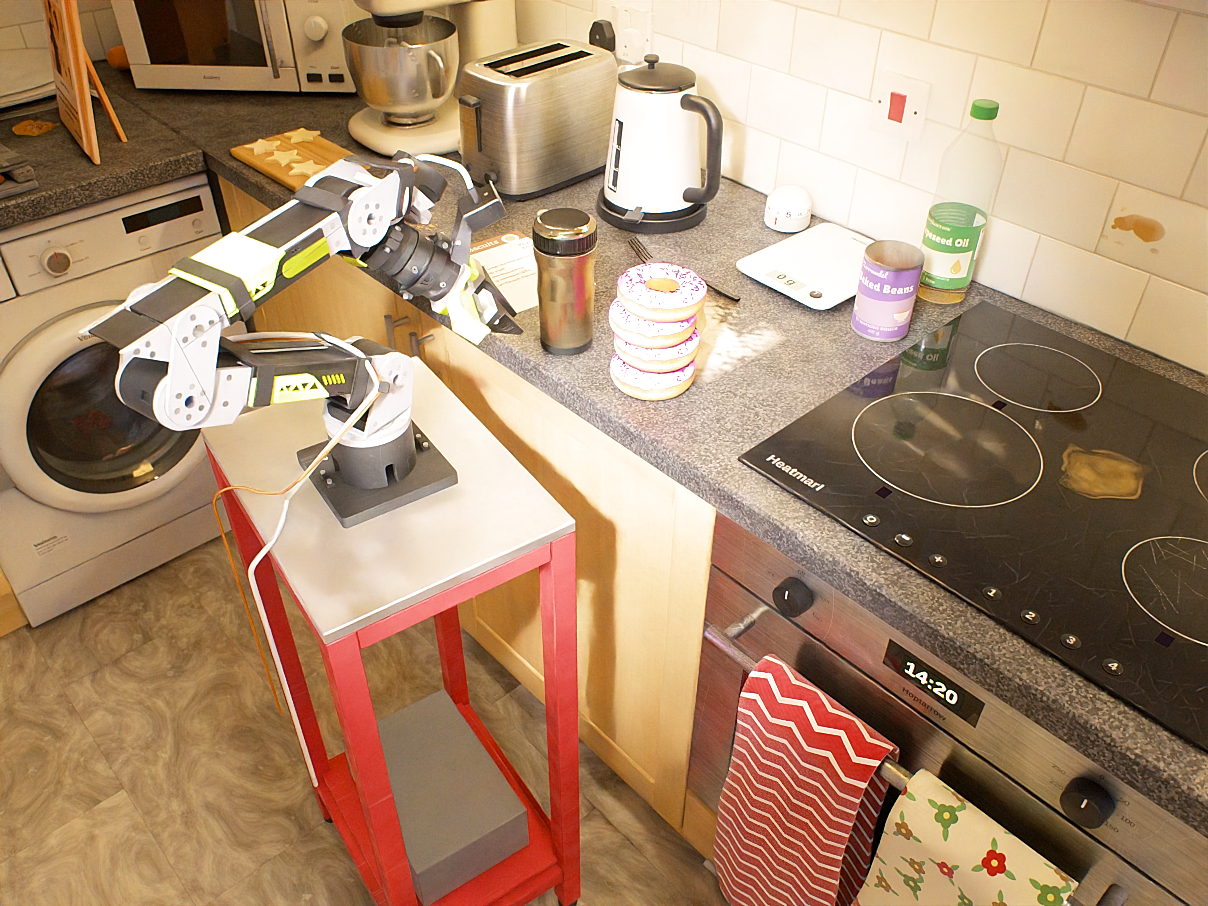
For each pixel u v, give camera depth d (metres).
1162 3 1.116
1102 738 0.842
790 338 1.320
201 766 1.846
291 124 1.899
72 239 1.760
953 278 1.359
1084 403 1.199
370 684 1.995
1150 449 1.131
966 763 1.013
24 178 1.641
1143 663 0.891
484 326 1.021
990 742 0.974
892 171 1.467
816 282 1.401
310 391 0.973
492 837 1.492
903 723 1.060
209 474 2.200
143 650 2.059
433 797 1.522
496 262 1.476
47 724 1.916
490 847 1.505
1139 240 1.245
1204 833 0.805
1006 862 0.934
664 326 1.143
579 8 1.809
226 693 1.975
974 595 0.954
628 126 1.483
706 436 1.154
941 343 1.301
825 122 1.517
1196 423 1.170
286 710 1.945
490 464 1.177
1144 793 0.833
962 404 1.196
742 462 1.113
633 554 1.337
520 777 1.681
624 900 1.654
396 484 1.125
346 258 1.027
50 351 1.785
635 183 1.520
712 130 1.435
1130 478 1.090
